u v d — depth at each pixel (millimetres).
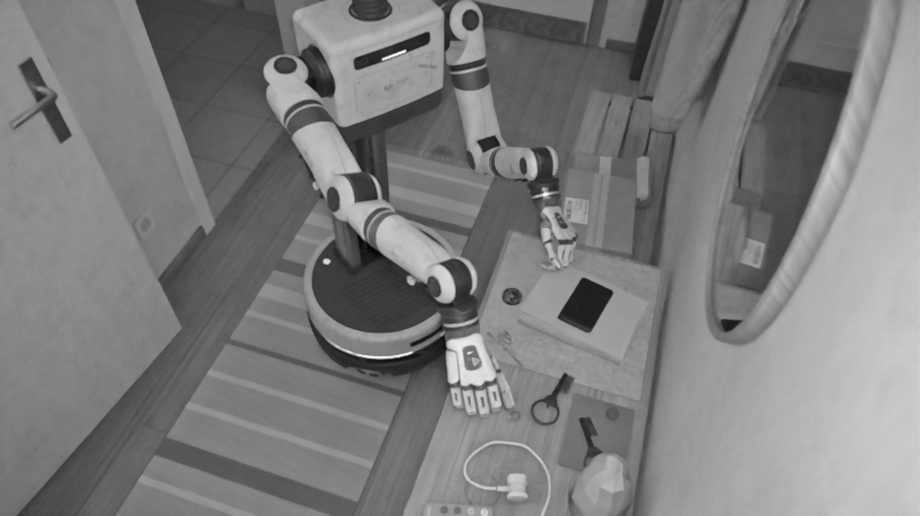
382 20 1446
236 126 3110
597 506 1105
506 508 1210
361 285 2200
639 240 2108
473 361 1111
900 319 450
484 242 2689
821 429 529
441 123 3161
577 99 3305
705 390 955
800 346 623
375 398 2229
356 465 2080
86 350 1984
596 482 1101
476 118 1666
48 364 1868
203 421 2161
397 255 1165
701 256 1272
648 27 3189
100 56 1930
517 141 3091
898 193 502
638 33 3354
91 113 1951
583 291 1456
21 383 1803
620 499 1106
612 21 3485
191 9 3744
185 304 2459
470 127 1679
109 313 2020
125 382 2197
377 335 2077
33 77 1526
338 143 1337
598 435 1302
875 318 487
